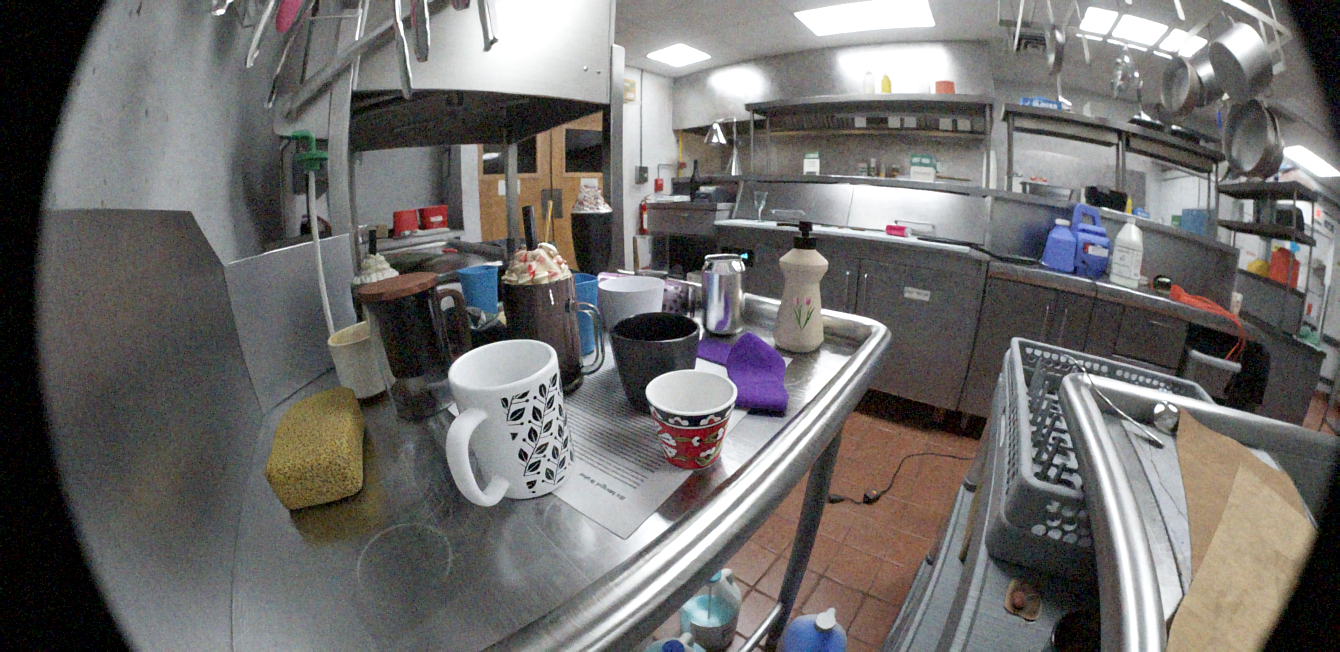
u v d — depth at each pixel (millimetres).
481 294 558
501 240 2551
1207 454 117
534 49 610
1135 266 859
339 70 327
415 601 133
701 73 4259
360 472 208
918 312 1563
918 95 1579
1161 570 71
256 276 248
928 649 353
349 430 217
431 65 469
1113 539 106
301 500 157
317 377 356
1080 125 1113
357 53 336
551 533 209
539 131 1042
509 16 546
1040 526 253
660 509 238
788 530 1168
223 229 234
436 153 2785
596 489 254
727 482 217
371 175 2354
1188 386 278
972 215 1510
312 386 332
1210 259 680
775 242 2041
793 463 237
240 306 221
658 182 4688
